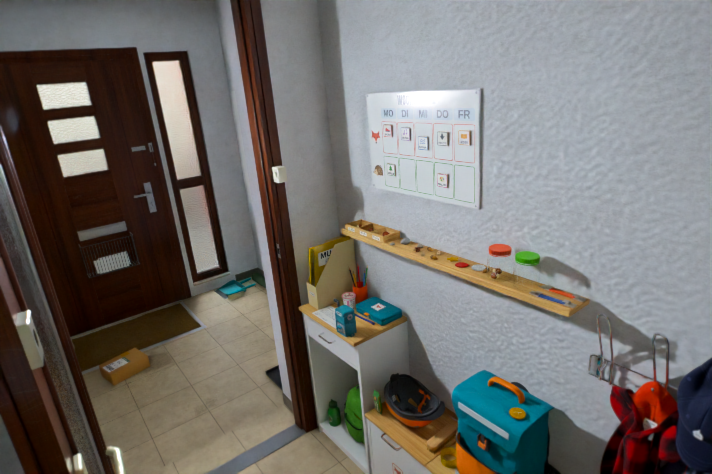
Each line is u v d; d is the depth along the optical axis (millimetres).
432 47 1563
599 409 1409
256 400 2811
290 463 2325
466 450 1520
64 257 3584
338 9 1905
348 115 2042
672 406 1197
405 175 1828
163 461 2407
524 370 1609
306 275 2291
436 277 1854
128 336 3679
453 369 1918
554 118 1283
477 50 1424
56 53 3290
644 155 1124
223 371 3128
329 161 2226
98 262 3716
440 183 1677
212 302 4154
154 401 2884
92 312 3792
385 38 1730
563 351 1460
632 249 1206
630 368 1296
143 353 3263
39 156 3347
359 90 1934
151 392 2973
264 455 2382
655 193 1126
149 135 3782
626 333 1278
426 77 1618
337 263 2217
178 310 4033
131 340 3615
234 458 2380
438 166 1672
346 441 2353
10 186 1325
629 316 1258
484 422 1447
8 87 3158
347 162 2142
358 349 1933
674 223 1111
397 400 2084
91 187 3592
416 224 1865
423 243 1862
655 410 1207
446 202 1687
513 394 1498
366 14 1781
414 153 1754
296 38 1986
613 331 1308
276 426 2584
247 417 2674
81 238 3621
